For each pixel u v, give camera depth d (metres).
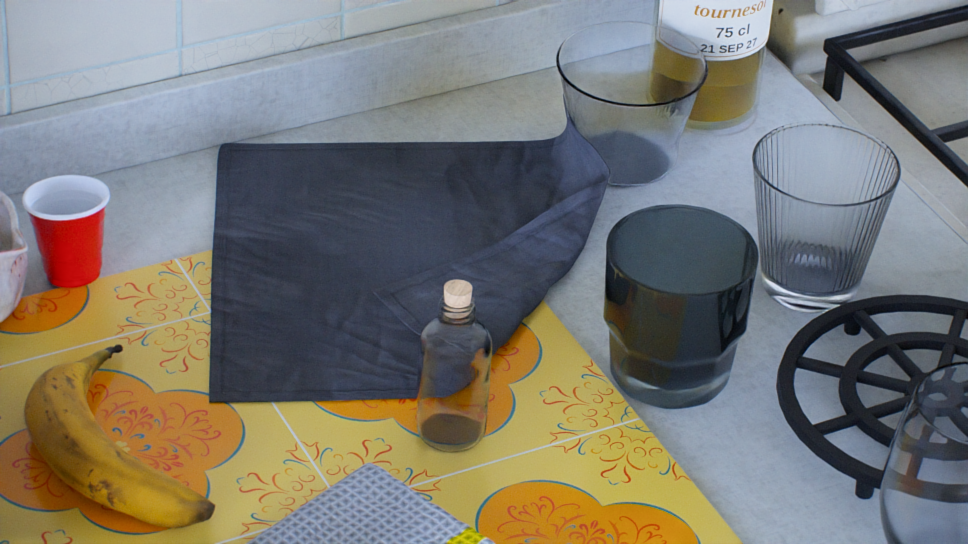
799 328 1.687
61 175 1.756
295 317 1.659
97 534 1.503
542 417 1.602
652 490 1.557
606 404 1.614
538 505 1.542
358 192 1.764
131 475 1.500
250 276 1.688
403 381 1.618
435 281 1.693
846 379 1.622
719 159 1.823
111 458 1.505
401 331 1.654
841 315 1.669
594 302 1.695
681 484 1.563
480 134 1.830
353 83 1.825
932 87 1.962
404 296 1.679
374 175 1.783
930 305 1.684
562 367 1.639
